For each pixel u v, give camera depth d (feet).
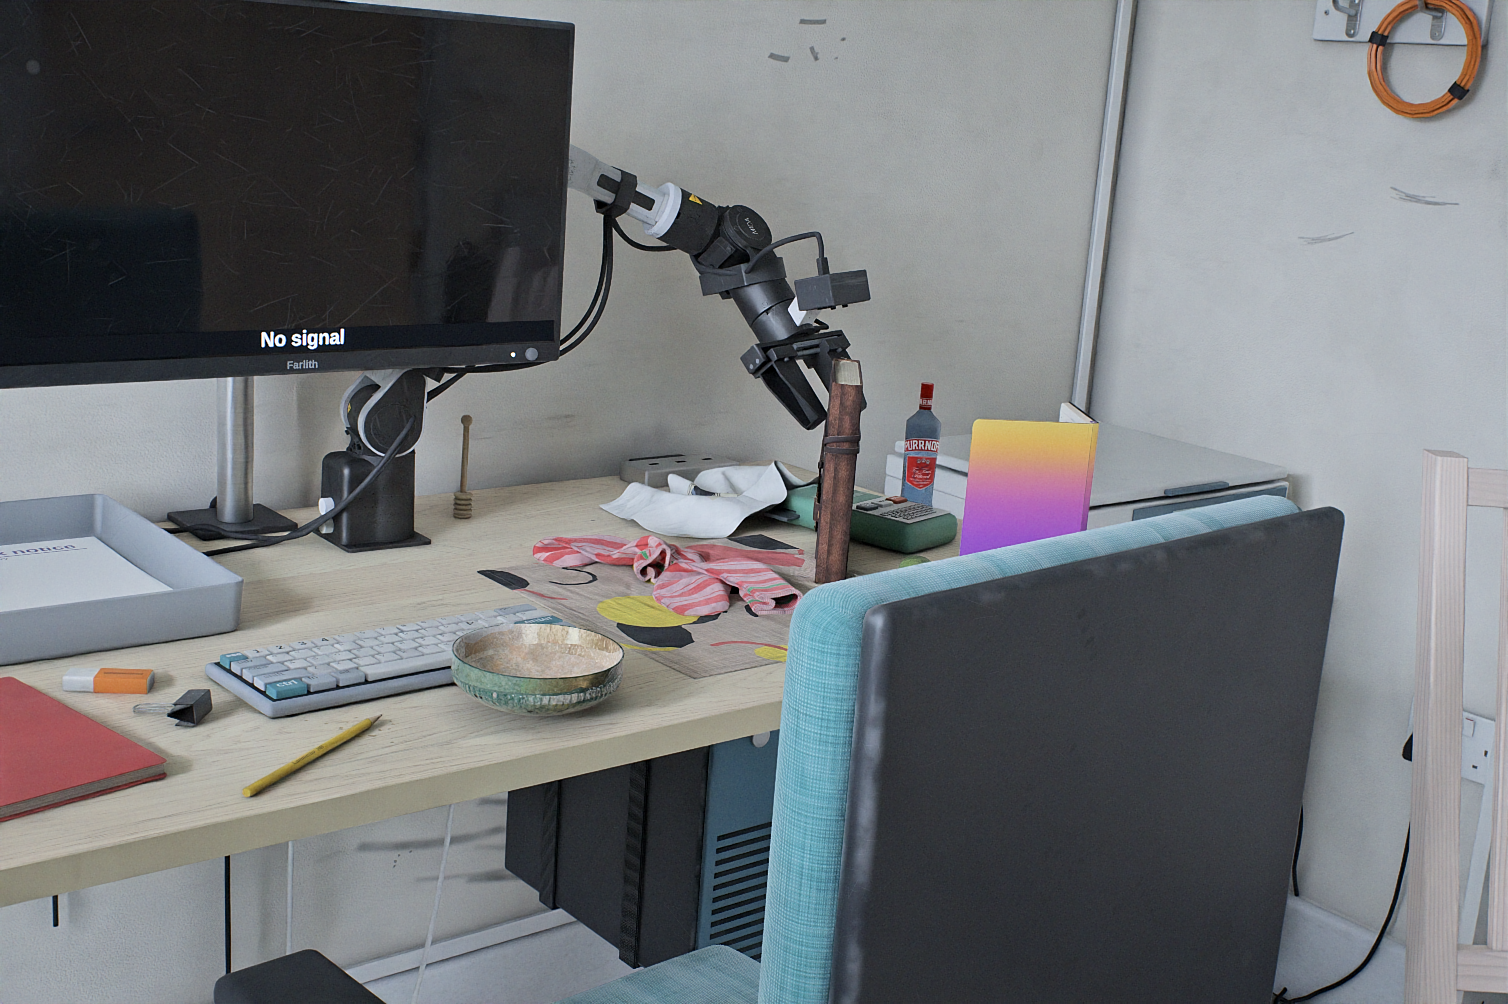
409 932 6.924
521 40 5.297
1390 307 7.570
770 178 7.245
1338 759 7.964
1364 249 7.640
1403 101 7.288
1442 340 7.401
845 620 2.594
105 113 4.568
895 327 7.892
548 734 4.233
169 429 5.849
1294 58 7.819
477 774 4.019
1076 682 2.894
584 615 5.161
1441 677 4.694
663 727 4.349
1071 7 8.161
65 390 5.602
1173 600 3.049
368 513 5.683
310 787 3.829
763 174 7.217
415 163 5.163
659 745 4.353
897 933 2.700
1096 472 7.302
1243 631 3.242
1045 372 8.613
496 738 4.184
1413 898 4.784
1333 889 8.044
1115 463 7.515
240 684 4.293
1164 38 8.341
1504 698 4.730
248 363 4.972
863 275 5.919
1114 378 8.749
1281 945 8.226
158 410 5.811
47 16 4.426
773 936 2.747
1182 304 8.397
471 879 7.061
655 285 6.992
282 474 6.145
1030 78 8.092
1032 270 8.390
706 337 7.215
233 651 4.643
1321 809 8.055
